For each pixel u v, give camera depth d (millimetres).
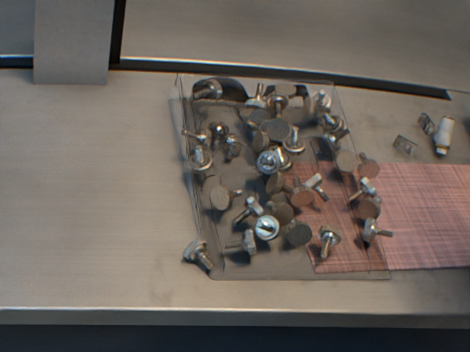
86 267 627
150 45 817
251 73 823
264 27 865
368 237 651
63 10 692
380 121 782
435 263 667
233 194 657
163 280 627
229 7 884
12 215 653
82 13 696
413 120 792
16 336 649
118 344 667
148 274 629
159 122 740
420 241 681
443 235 690
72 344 663
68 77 755
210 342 672
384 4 944
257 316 623
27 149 701
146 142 721
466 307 644
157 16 855
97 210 664
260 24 868
